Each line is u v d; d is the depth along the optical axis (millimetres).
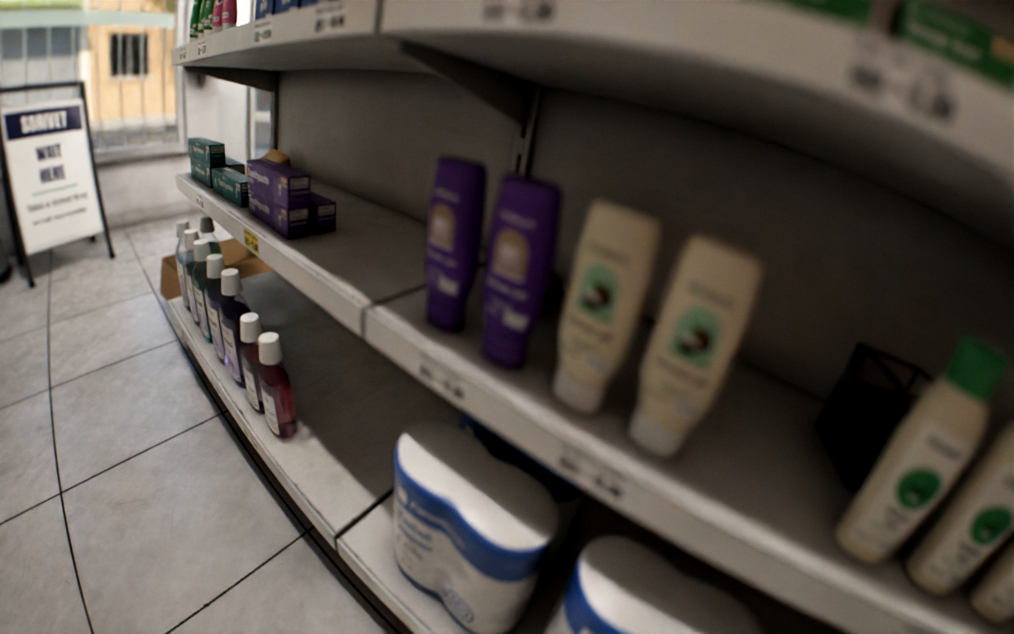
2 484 420
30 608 305
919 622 159
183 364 898
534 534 351
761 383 426
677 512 255
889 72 127
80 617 343
